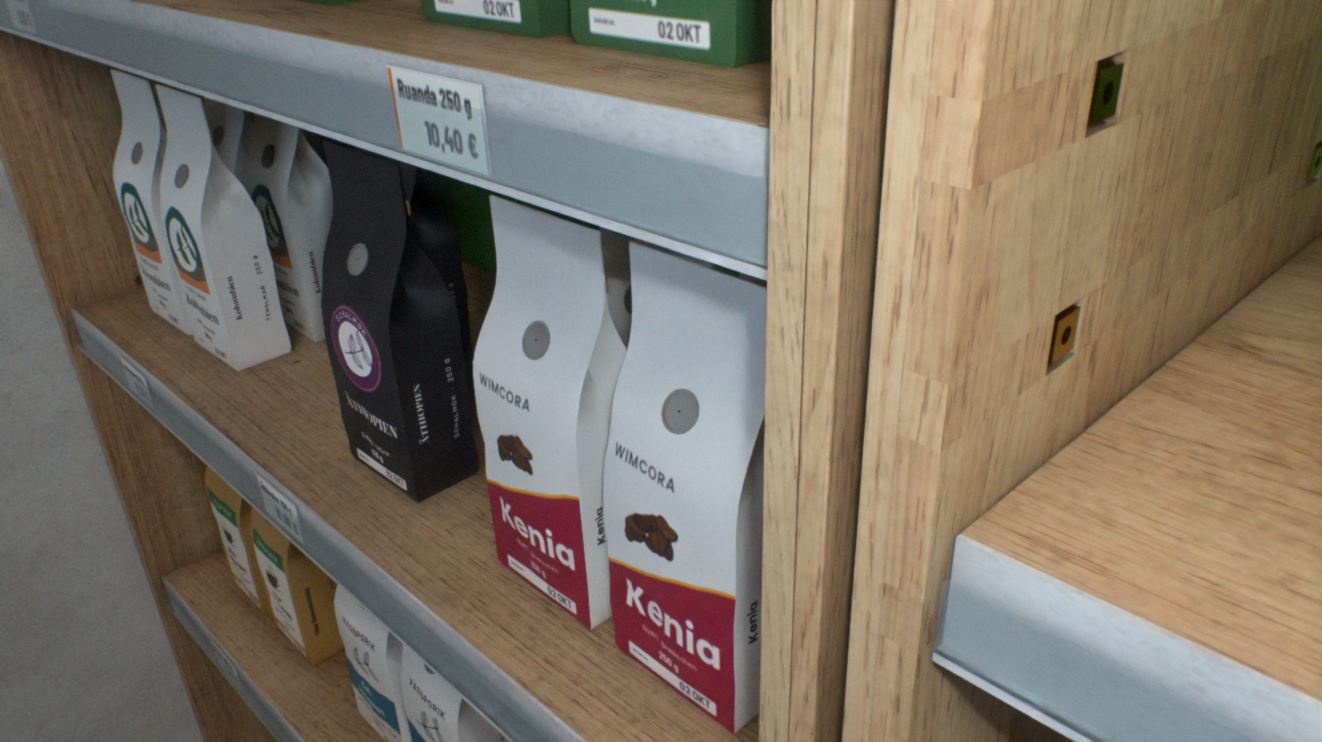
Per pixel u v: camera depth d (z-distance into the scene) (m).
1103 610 0.232
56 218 0.913
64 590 1.059
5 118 0.861
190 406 0.766
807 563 0.287
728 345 0.406
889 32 0.225
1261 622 0.225
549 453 0.490
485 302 0.919
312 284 0.837
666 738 0.463
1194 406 0.309
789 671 0.312
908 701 0.277
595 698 0.487
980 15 0.193
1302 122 0.362
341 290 0.609
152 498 1.061
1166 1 0.246
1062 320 0.264
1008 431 0.263
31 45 0.857
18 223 0.921
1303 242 0.421
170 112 0.777
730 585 0.421
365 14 0.466
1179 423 0.301
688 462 0.418
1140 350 0.317
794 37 0.226
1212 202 0.320
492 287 0.950
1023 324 0.248
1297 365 0.330
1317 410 0.304
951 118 0.205
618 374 0.488
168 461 1.060
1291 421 0.299
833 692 0.314
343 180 0.603
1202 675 0.220
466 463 0.655
